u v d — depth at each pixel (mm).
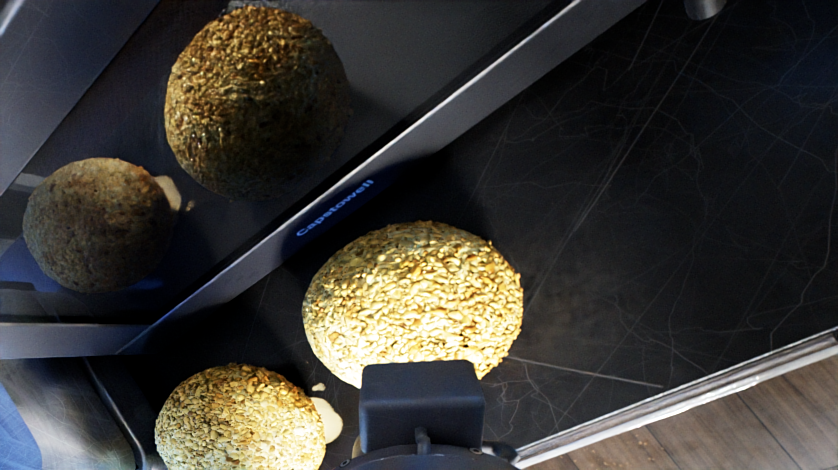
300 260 458
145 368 562
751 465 1054
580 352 371
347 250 362
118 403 516
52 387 485
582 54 342
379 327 344
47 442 481
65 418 478
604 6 302
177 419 440
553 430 387
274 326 481
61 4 193
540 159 363
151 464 511
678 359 345
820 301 309
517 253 379
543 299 376
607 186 348
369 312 345
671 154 330
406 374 205
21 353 426
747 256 321
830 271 305
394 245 342
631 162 340
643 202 340
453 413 187
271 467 427
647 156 335
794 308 315
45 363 491
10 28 195
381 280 339
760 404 1032
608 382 366
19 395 489
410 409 189
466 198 389
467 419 187
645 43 327
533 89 358
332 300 359
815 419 998
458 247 331
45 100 227
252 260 425
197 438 428
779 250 314
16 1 188
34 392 484
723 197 322
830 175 299
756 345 326
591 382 371
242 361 503
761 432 1038
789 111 302
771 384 1019
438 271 329
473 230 390
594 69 341
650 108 331
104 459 476
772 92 304
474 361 346
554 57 328
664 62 324
